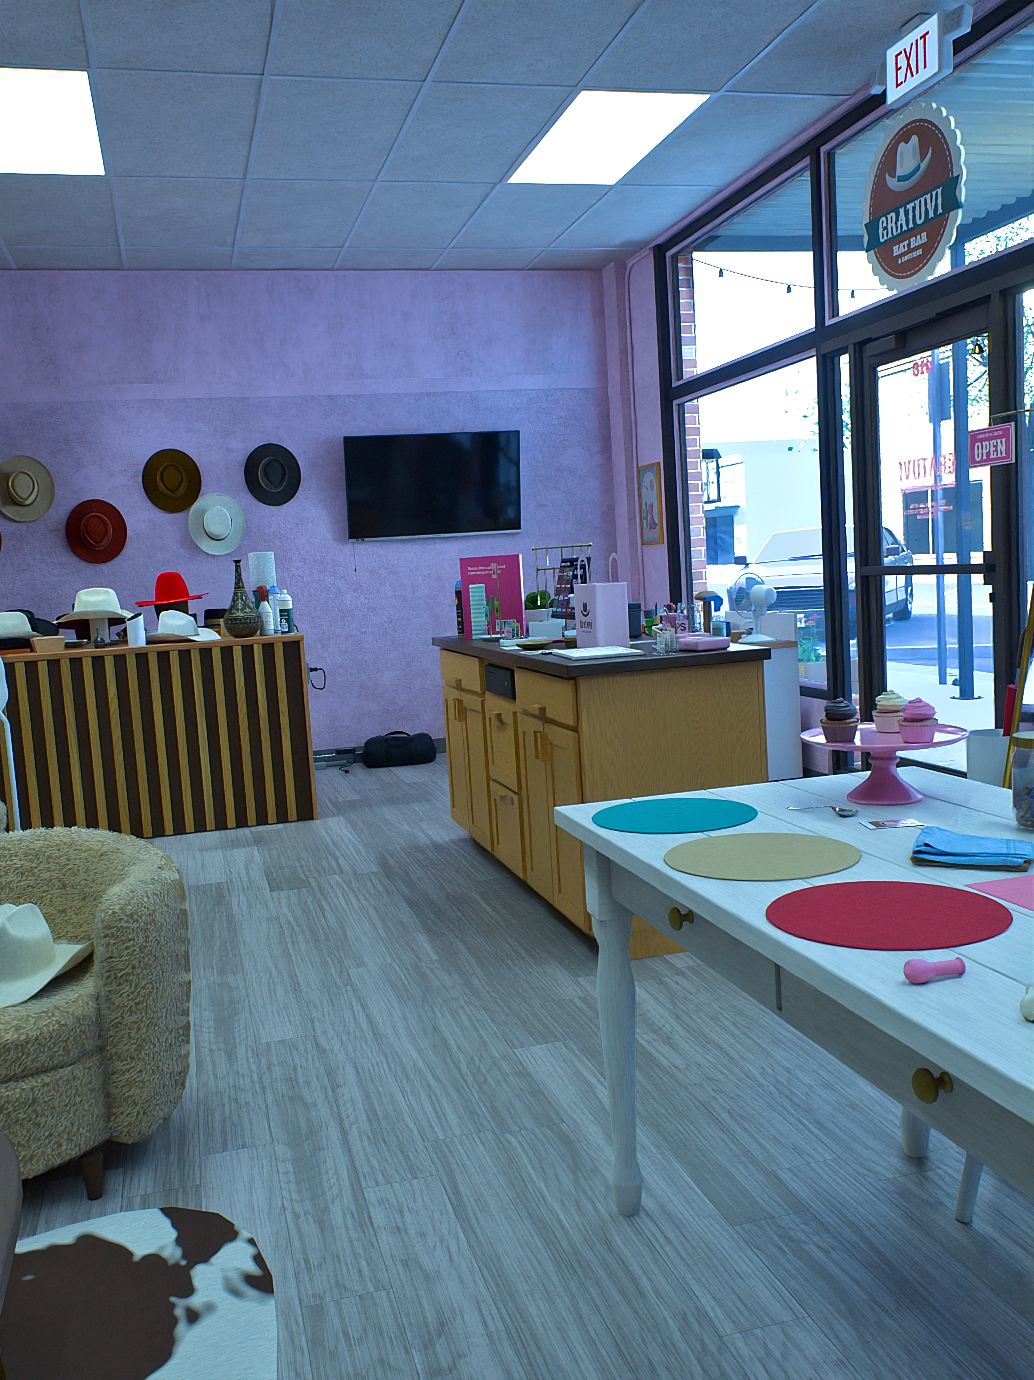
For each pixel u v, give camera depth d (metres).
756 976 1.635
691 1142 2.546
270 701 6.058
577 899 3.733
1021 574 4.616
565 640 4.243
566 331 8.064
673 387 7.407
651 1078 2.867
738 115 5.397
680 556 7.587
